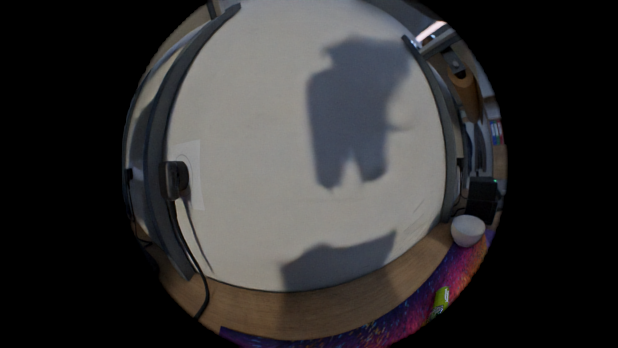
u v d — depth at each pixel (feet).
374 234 0.397
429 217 0.516
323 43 0.359
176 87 0.185
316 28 0.354
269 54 0.313
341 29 0.386
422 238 0.512
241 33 0.269
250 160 0.311
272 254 0.317
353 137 0.374
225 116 0.291
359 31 0.417
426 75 0.543
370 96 0.395
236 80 0.292
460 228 0.274
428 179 0.488
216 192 0.285
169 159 0.224
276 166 0.326
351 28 0.404
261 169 0.318
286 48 0.326
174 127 0.227
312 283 0.344
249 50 0.293
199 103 0.260
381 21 0.550
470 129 1.699
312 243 0.345
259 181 0.316
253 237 0.307
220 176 0.289
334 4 0.403
